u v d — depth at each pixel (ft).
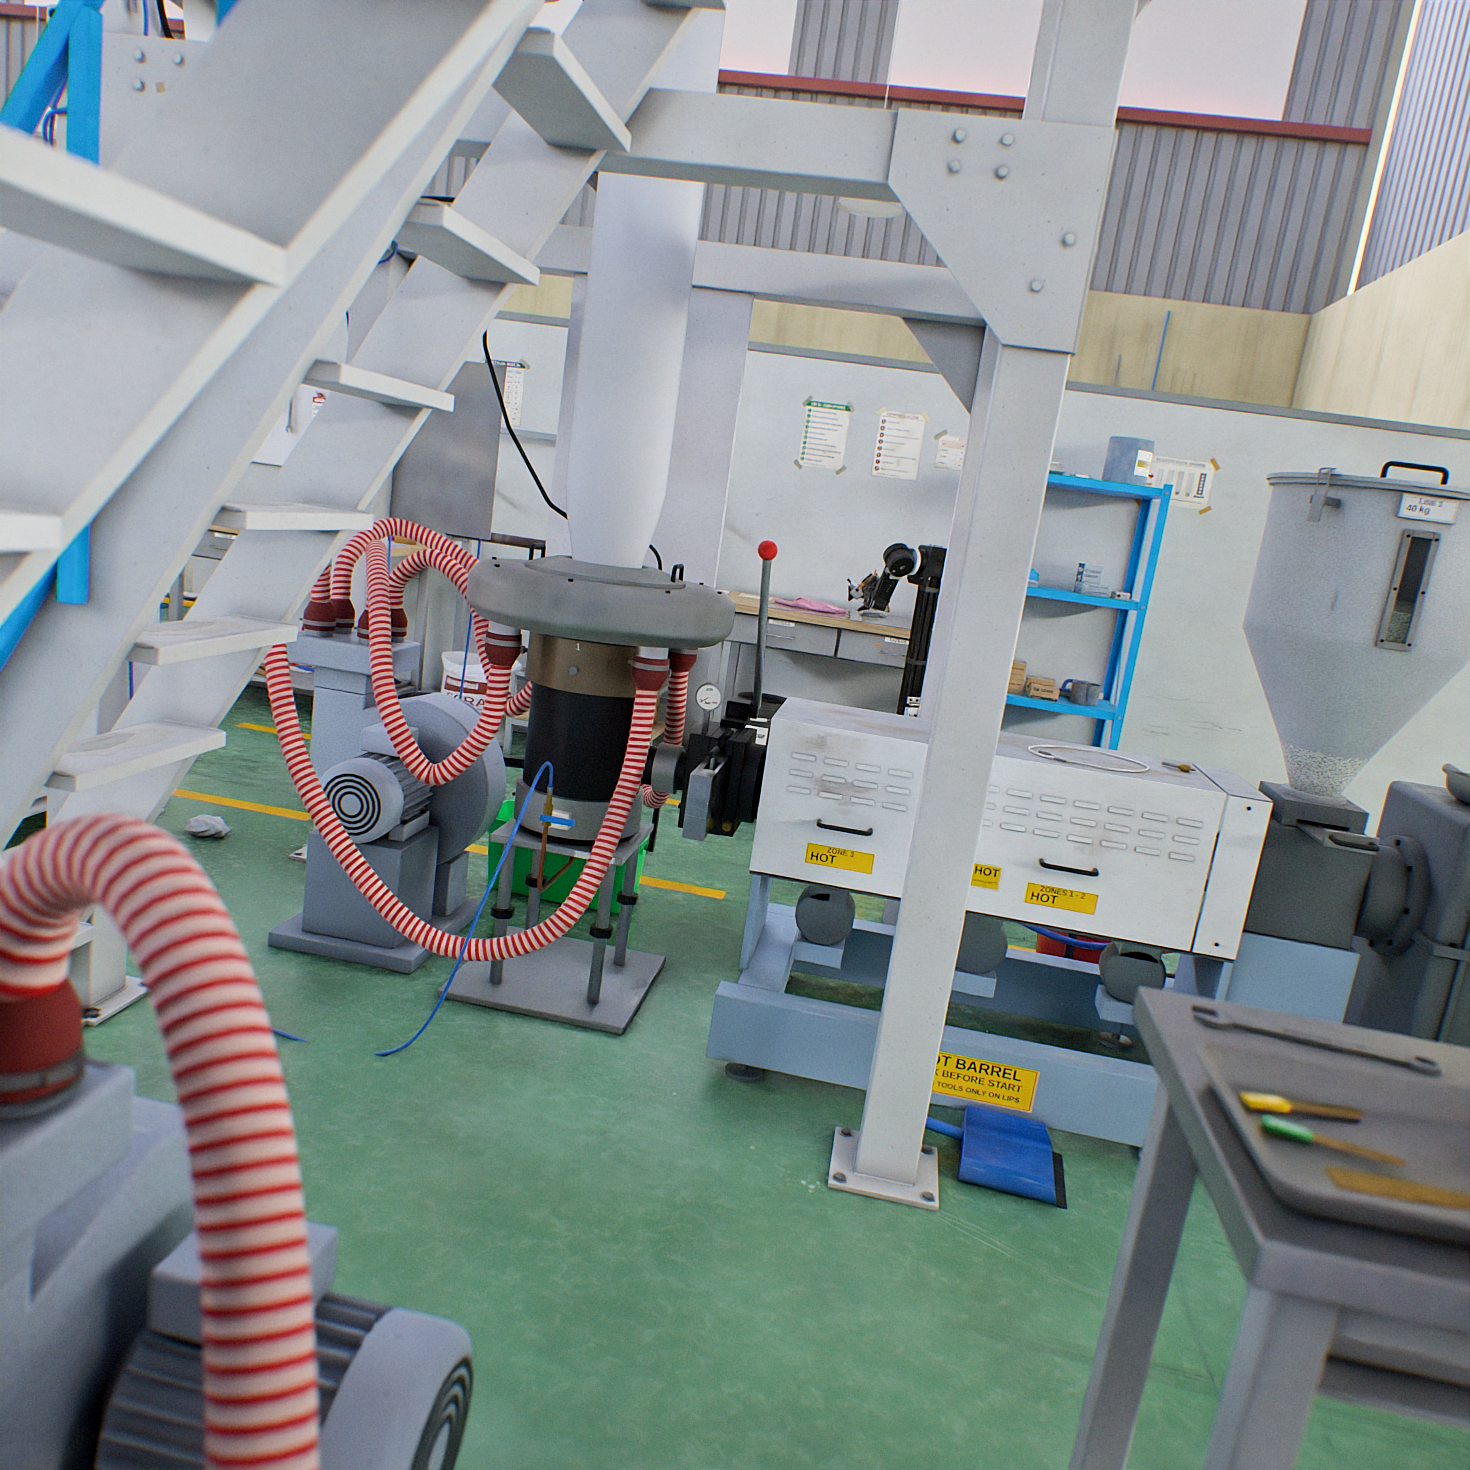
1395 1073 3.293
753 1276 6.487
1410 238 25.332
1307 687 8.171
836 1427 5.496
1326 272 28.803
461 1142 7.370
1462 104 23.752
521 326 18.027
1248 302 29.246
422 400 6.473
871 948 10.372
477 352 18.209
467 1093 7.954
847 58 29.693
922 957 7.247
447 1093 7.918
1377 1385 2.842
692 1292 6.286
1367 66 27.884
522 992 9.470
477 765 10.299
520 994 9.429
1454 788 8.564
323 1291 3.476
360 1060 8.185
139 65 7.019
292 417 18.818
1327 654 7.938
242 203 3.029
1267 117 28.390
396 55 2.899
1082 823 8.437
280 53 2.945
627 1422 5.350
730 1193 7.235
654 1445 5.242
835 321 30.500
